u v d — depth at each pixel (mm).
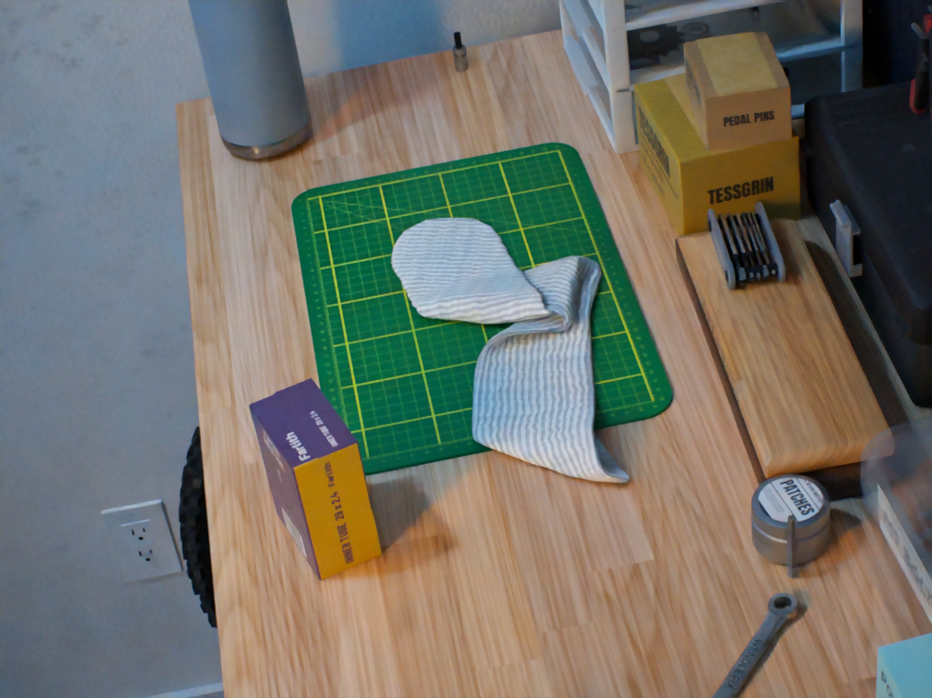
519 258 1470
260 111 1590
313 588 1225
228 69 1565
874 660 1122
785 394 1253
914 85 1301
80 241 1929
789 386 1259
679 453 1283
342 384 1378
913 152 1364
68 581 2211
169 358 2038
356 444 1179
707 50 1442
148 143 1872
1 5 1753
